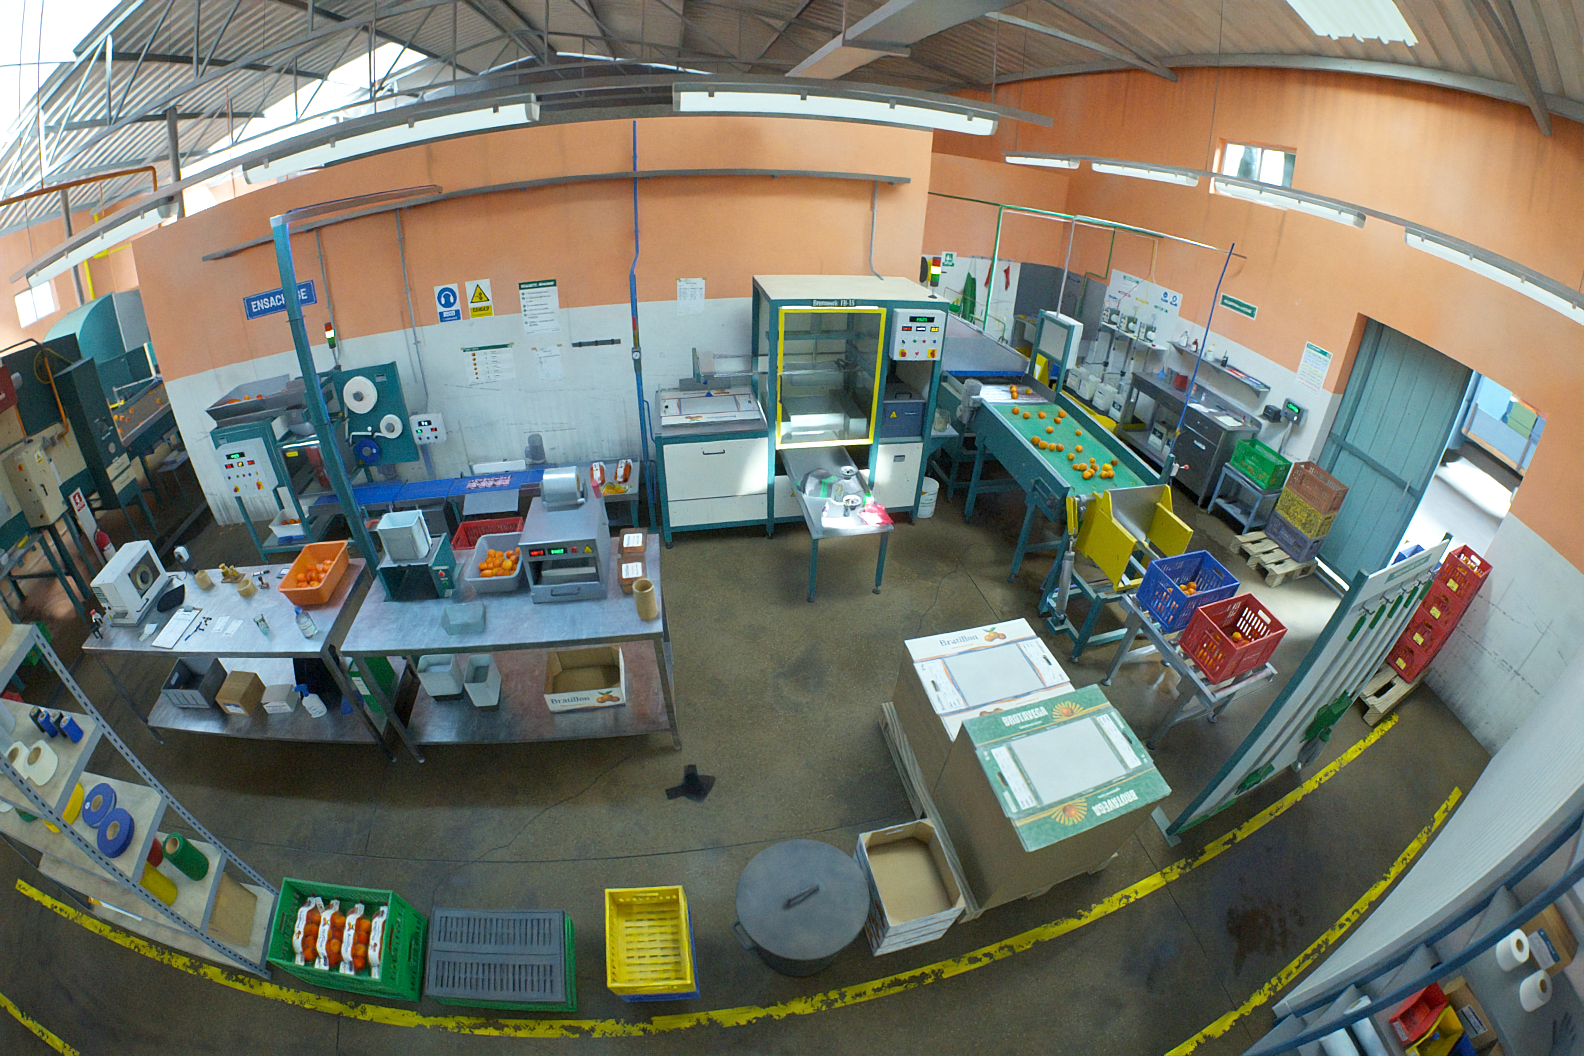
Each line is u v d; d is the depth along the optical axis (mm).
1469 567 2433
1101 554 3279
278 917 1344
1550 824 558
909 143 3939
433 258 3567
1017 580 4101
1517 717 1991
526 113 1578
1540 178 1386
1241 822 2314
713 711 3029
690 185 3799
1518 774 1188
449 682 2564
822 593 3912
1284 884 1946
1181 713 2736
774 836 2420
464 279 3724
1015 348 8395
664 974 1695
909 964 1903
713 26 8482
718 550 4261
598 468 4303
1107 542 3217
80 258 1072
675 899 1950
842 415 4258
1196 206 5038
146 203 1162
